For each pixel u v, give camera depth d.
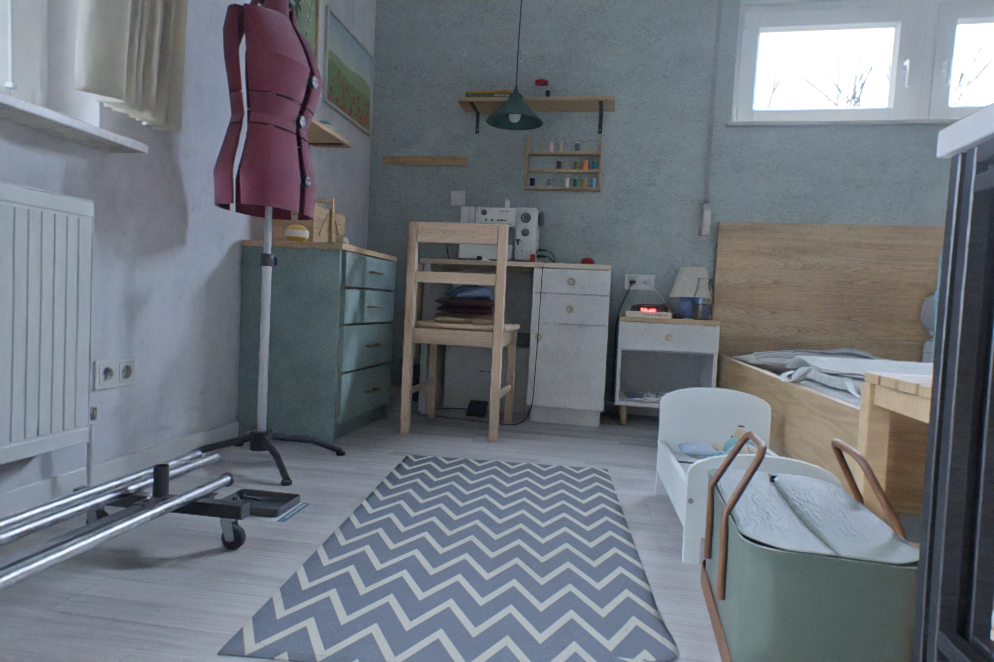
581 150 3.420
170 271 2.033
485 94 3.303
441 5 3.526
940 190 3.128
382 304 2.763
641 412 3.401
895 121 3.124
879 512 1.245
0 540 1.095
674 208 3.346
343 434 2.531
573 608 1.169
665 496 1.922
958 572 0.687
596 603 1.194
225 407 2.369
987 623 0.684
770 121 3.222
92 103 1.730
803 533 0.945
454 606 1.154
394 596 1.181
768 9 3.373
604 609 1.172
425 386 2.867
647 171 3.364
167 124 1.757
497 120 3.276
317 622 1.076
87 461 1.666
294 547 1.397
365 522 1.561
